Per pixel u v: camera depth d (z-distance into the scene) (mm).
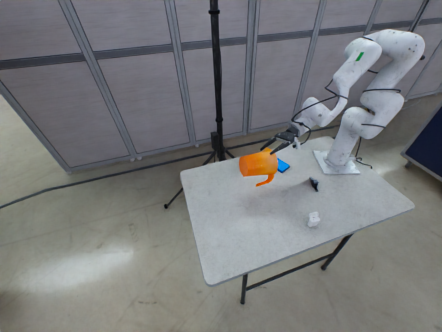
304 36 1962
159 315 1219
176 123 2139
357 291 1291
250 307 1239
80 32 1419
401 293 1278
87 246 1546
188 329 1167
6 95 1516
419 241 1524
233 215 875
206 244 782
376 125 807
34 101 1603
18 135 2697
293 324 1175
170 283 1346
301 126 898
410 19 2230
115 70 1643
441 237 1543
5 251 1530
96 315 1225
